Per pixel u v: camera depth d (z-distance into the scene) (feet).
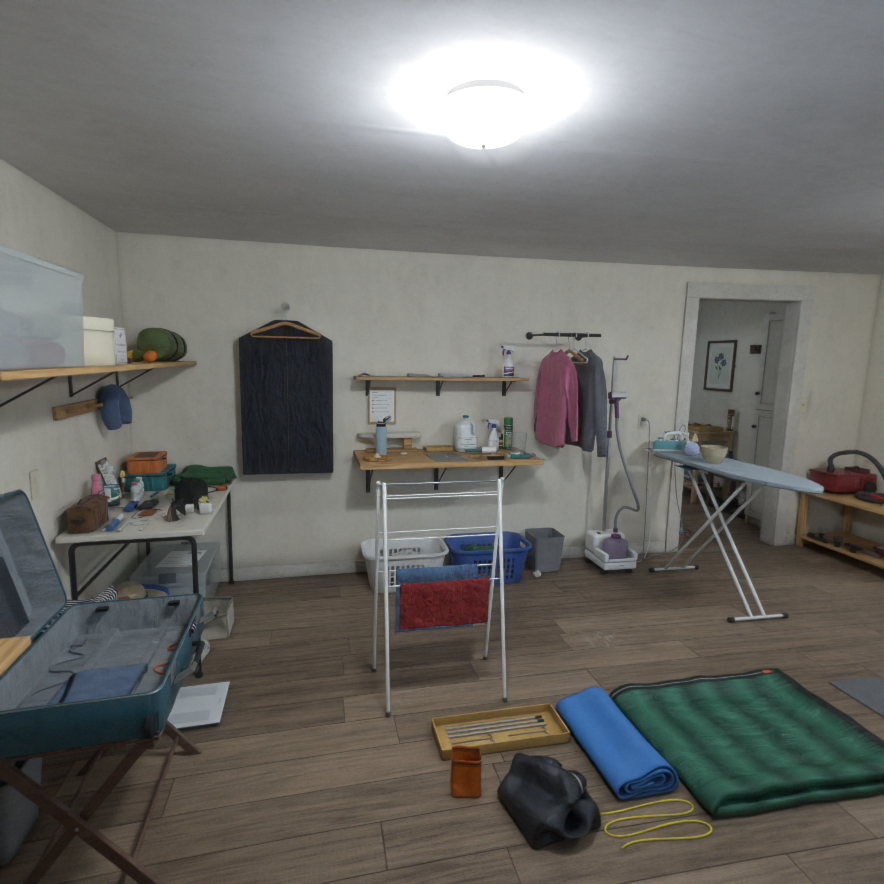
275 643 10.056
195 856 5.891
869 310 15.466
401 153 6.538
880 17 4.001
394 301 12.638
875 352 15.516
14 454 7.281
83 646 6.682
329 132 5.981
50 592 6.795
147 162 7.104
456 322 13.021
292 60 4.570
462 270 12.872
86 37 4.370
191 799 6.603
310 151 6.543
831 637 10.741
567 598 12.120
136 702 5.101
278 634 10.376
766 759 7.212
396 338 12.771
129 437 11.746
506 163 6.813
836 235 10.647
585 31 4.111
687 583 13.091
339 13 3.945
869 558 14.135
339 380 12.630
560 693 8.709
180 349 10.841
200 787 6.777
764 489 17.274
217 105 5.425
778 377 15.612
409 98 5.169
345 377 12.650
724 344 20.870
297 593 12.146
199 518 9.201
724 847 6.111
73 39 4.407
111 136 6.302
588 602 11.946
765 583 13.217
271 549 12.865
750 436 19.761
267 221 10.005
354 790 6.737
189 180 7.774
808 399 15.483
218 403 12.141
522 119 4.995
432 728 7.762
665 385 14.468
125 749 7.413
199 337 11.864
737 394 20.316
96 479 9.207
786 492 15.719
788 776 6.790
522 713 8.127
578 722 7.683
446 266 12.778
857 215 9.216
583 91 4.999
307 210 9.178
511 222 9.724
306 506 12.893
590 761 7.285
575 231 10.352
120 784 6.833
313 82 4.917
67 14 4.094
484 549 13.321
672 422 14.676
